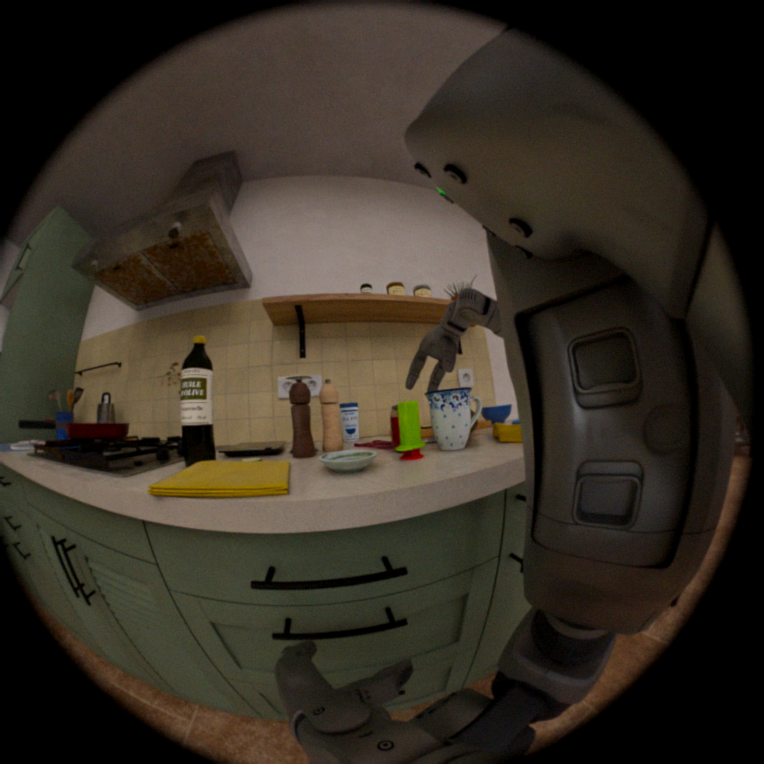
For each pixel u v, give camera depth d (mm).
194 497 196
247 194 878
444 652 249
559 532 66
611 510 51
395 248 978
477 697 61
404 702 212
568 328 69
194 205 355
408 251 990
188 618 181
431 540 273
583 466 64
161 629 159
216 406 754
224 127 460
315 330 854
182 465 358
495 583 285
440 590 266
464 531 283
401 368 898
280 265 867
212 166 600
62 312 415
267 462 377
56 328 391
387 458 410
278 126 566
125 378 668
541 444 87
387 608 245
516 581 301
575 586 53
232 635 199
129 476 225
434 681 239
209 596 202
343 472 329
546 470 81
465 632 262
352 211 968
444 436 407
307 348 841
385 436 809
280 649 211
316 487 259
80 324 578
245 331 804
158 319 728
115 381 651
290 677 76
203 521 189
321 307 729
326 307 733
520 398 99
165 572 191
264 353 809
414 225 1024
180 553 205
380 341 895
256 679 175
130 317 700
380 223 986
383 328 904
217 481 231
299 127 602
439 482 242
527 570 88
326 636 190
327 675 206
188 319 760
